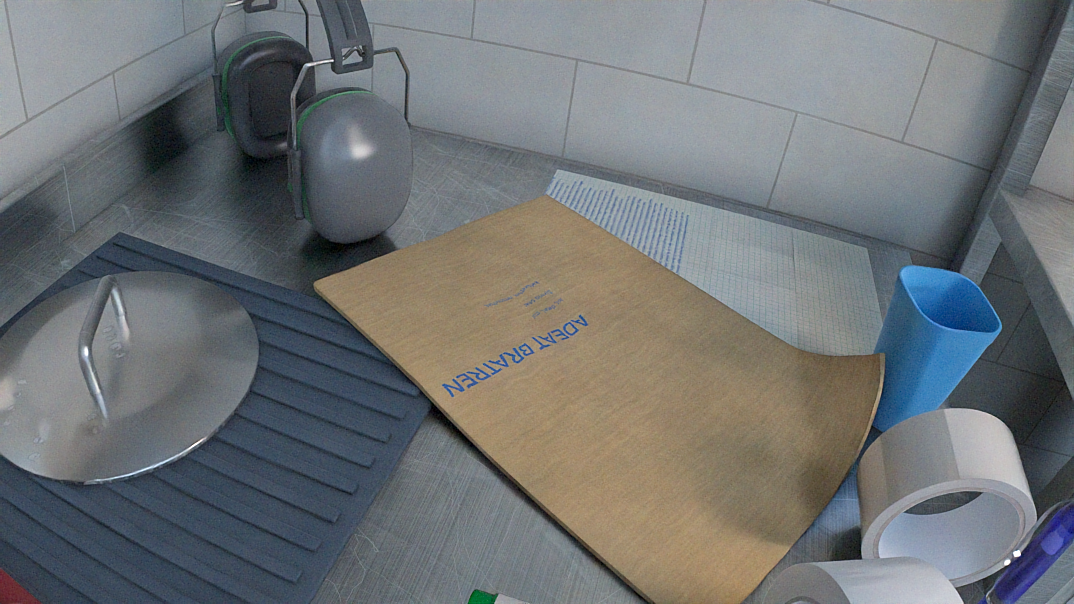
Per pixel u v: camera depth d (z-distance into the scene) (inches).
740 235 24.46
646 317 19.89
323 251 20.97
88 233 20.35
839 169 24.62
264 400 15.93
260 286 18.93
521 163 26.69
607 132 26.32
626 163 26.83
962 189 23.55
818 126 23.96
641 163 26.66
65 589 11.29
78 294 17.19
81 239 20.07
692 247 23.45
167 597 11.58
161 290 17.62
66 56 18.51
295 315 18.36
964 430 12.49
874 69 22.23
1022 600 14.62
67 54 18.52
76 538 12.09
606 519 14.44
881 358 16.66
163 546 12.41
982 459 11.84
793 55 22.82
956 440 12.35
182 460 14.23
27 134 17.89
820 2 21.53
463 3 24.84
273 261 20.31
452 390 16.65
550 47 25.00
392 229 22.28
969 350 15.11
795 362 19.06
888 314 16.71
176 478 13.71
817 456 16.25
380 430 15.55
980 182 23.18
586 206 24.71
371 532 13.78
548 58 25.26
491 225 22.57
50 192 18.65
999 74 20.85
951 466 11.92
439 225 22.75
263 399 15.94
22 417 13.67
